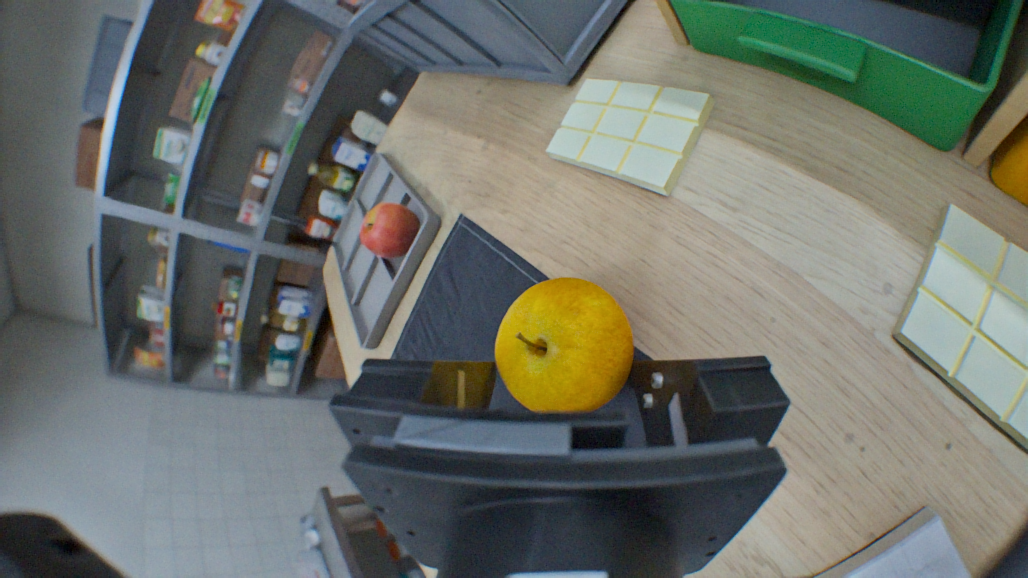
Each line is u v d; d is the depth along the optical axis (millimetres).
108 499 623
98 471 657
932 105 69
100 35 387
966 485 56
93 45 474
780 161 153
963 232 72
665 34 214
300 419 1896
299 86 1060
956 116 60
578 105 250
